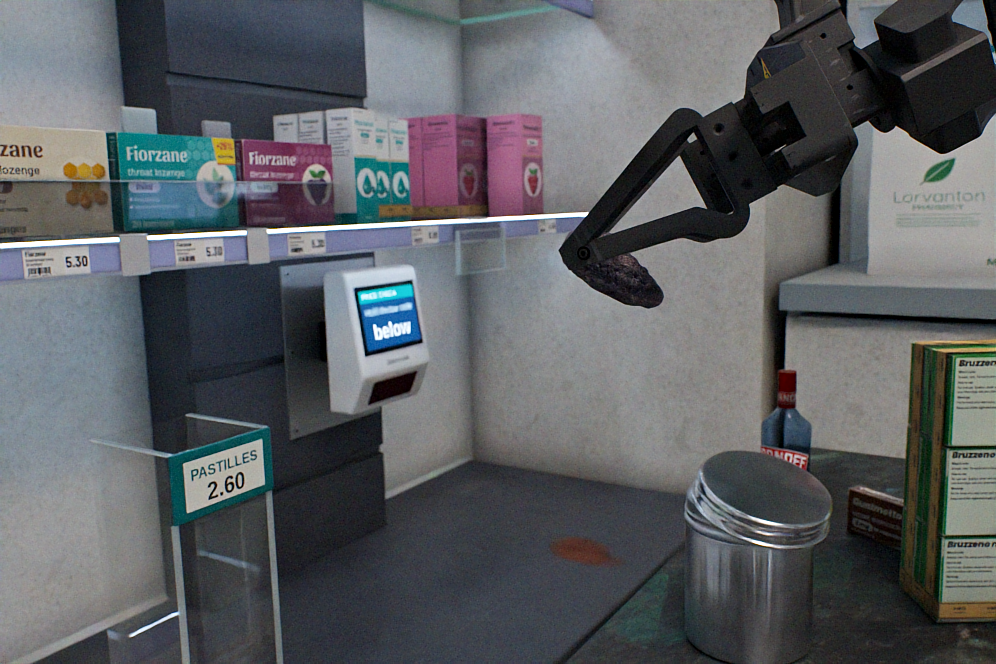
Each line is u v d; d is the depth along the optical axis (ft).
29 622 2.828
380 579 3.378
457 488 4.434
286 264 3.333
